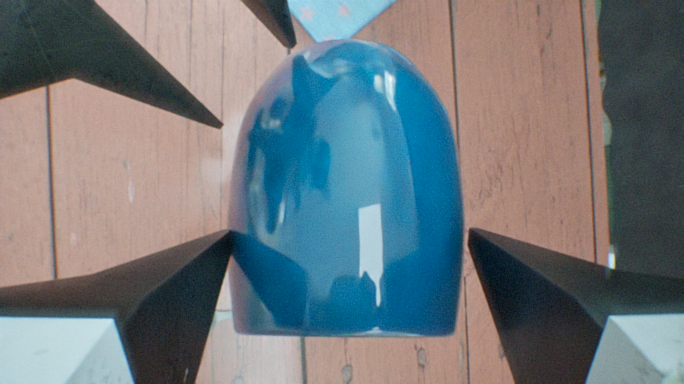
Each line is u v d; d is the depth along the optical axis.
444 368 0.433
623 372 0.052
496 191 0.458
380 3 0.410
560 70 0.492
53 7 0.081
